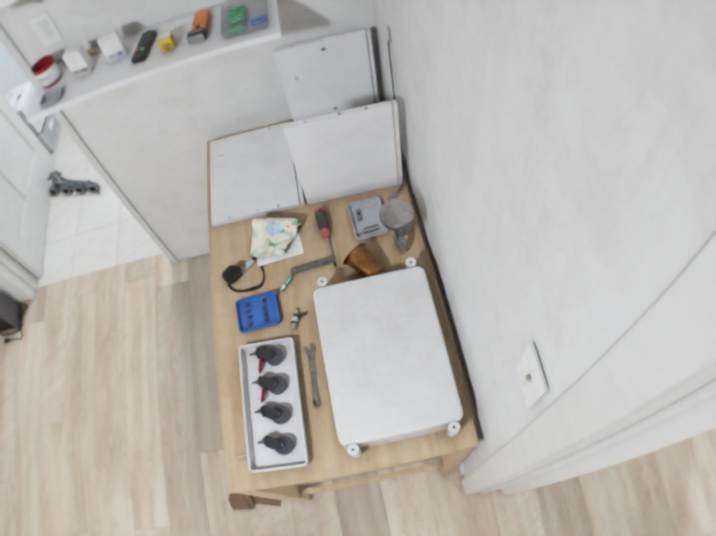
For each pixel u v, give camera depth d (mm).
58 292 2442
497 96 582
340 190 1530
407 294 1297
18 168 2456
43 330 2344
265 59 1528
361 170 1465
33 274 2524
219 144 1706
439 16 733
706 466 1684
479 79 633
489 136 659
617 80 311
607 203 379
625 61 293
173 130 1706
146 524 1851
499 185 671
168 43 1191
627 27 275
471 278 995
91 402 2133
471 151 772
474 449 1412
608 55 312
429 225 1400
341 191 1535
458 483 1825
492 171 687
